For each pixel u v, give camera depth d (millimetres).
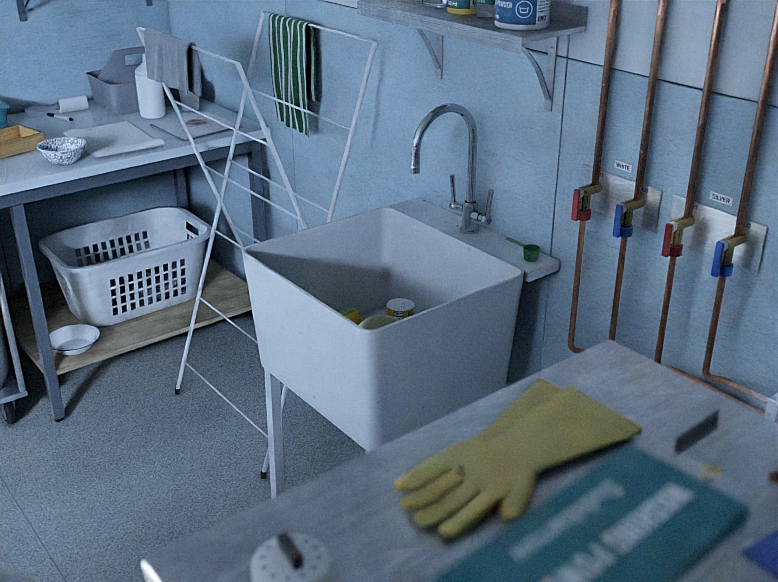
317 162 3044
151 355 3518
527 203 2298
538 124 2191
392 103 2626
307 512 922
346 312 2509
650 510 565
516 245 2335
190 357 3504
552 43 2078
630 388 1123
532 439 1003
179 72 2526
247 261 2296
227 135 3114
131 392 3288
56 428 3092
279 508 927
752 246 1814
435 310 2034
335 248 2512
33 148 2967
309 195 3147
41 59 3377
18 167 2828
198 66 2502
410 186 2670
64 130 3173
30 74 3372
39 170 2802
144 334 3262
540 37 1915
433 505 913
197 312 3408
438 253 2447
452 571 519
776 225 1765
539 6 1917
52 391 3066
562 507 568
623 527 551
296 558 808
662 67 1869
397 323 1973
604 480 591
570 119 2106
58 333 3203
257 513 921
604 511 564
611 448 1015
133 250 3601
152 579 849
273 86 3001
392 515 917
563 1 2025
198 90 2536
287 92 2937
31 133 3016
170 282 3392
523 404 1082
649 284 2057
